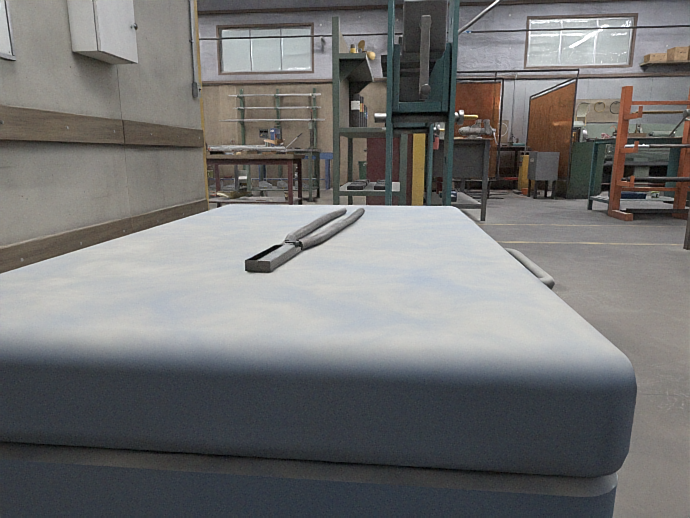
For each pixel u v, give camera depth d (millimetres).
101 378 285
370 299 356
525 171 8864
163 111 3391
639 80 9833
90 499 303
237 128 10883
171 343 284
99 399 288
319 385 271
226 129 10878
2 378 291
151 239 610
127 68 2928
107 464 298
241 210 923
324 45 10295
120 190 2879
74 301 353
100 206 2686
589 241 4139
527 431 265
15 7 2063
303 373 272
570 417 260
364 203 7368
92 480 300
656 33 9632
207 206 4122
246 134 10856
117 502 302
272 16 10296
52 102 2295
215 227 709
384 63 1831
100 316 320
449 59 1499
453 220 777
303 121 10672
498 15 9854
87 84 2553
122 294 370
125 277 421
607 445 262
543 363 262
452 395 265
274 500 290
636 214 5961
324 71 10416
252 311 329
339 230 655
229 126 10858
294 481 286
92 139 2542
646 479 1116
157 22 3282
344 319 313
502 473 288
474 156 5318
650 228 4847
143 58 3110
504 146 9918
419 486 278
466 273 433
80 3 2374
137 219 3002
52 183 2306
